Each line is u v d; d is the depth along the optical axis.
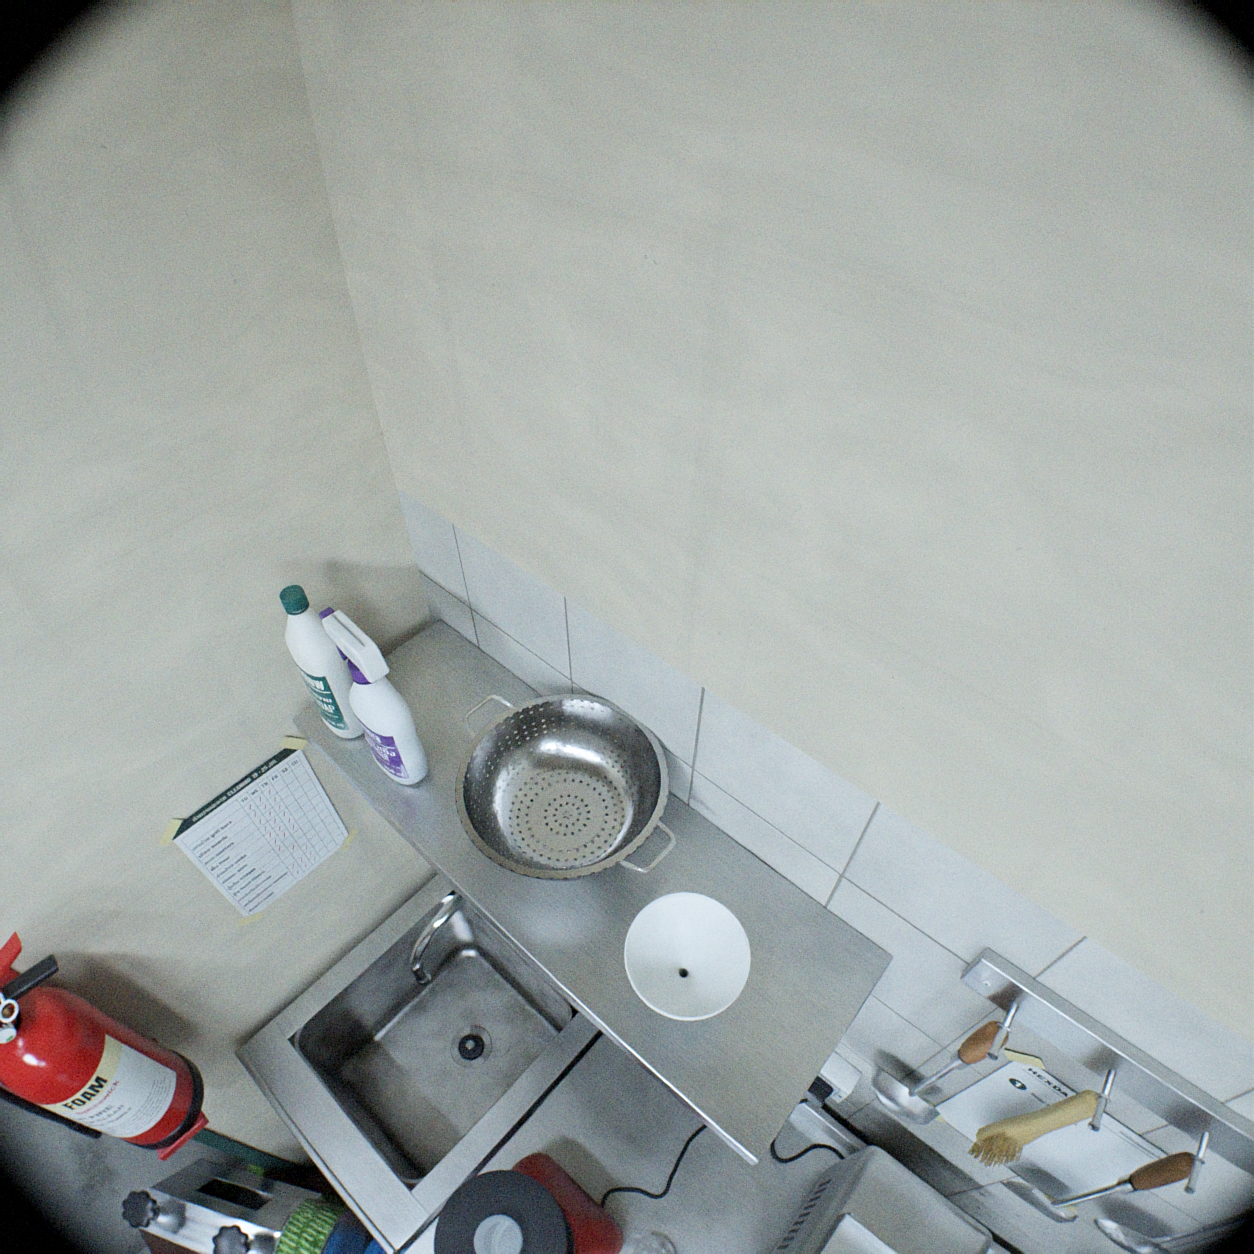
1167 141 0.270
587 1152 1.156
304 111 0.638
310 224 0.703
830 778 0.680
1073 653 0.441
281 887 1.169
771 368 0.476
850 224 0.388
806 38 0.344
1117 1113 0.660
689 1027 0.725
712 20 0.368
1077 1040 0.616
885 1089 0.854
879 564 0.506
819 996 0.748
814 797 0.714
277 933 1.222
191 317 0.659
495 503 0.814
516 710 0.878
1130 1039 0.591
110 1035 0.843
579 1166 1.141
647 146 0.442
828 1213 0.880
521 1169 1.036
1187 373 0.317
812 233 0.406
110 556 0.708
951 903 0.660
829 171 0.378
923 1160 1.054
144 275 0.606
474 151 0.539
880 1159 0.919
